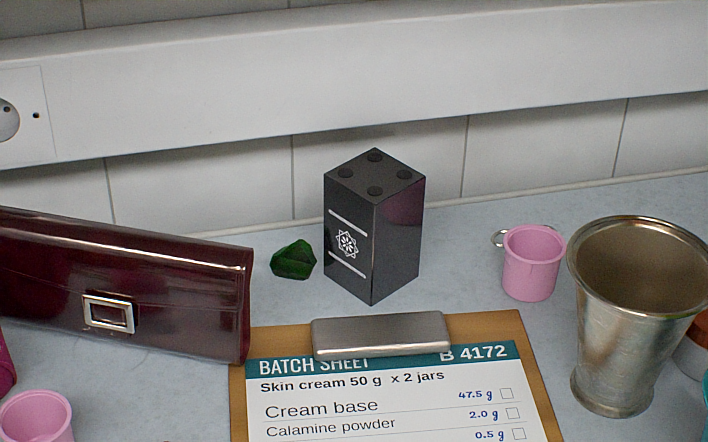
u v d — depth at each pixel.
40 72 0.670
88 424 0.672
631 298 0.696
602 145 0.883
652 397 0.694
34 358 0.720
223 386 0.704
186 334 0.691
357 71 0.732
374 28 0.713
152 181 0.794
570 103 0.798
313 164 0.822
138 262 0.662
